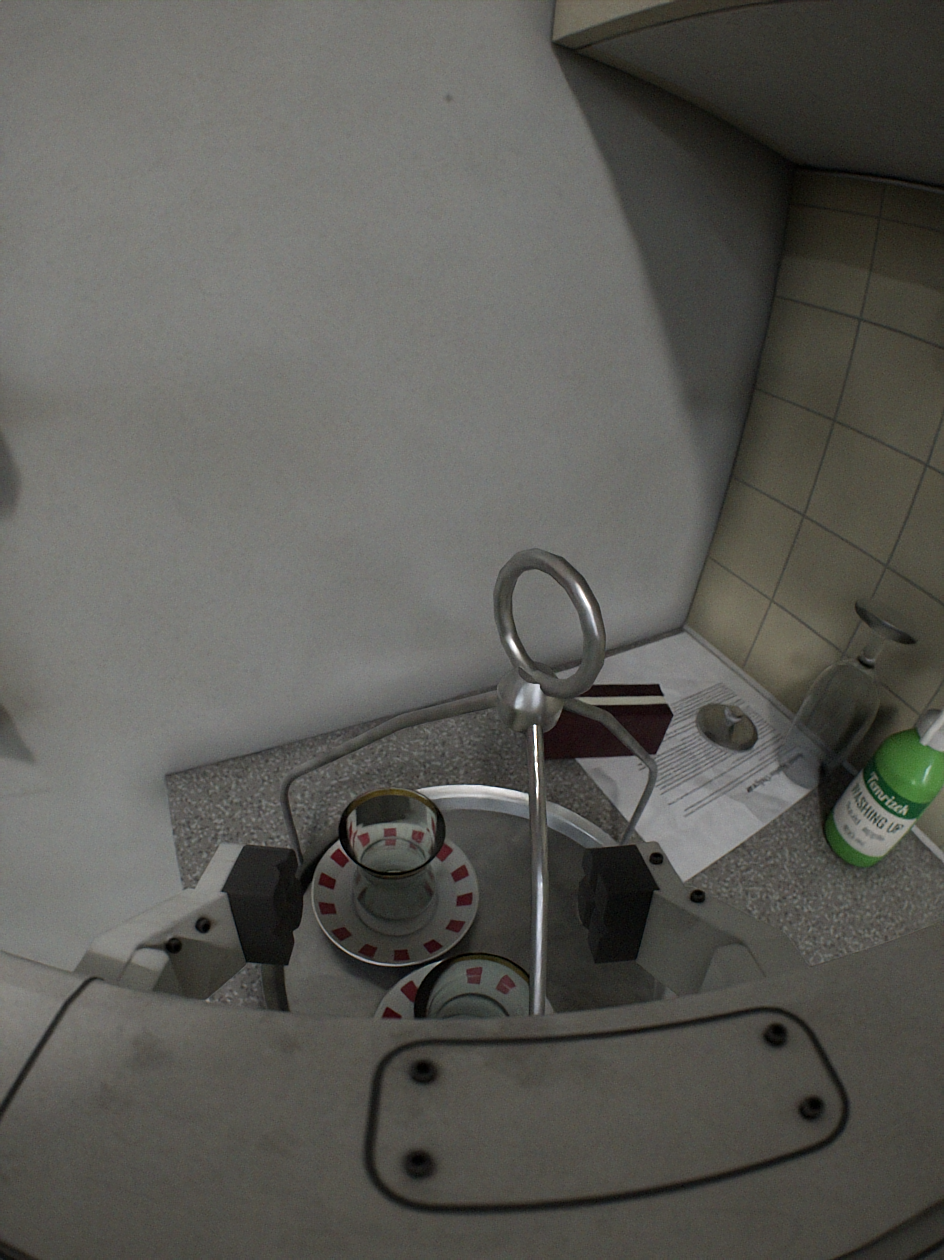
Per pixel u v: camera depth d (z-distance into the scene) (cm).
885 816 35.0
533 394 38.8
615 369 40.7
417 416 35.7
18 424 23.2
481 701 19.7
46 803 37.0
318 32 17.7
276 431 31.8
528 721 18.0
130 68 14.8
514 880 37.6
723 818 43.1
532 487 43.7
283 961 8.8
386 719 50.1
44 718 33.4
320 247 26.3
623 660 60.0
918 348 32.5
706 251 37.4
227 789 41.7
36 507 26.3
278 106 20.0
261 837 38.6
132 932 6.8
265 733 44.8
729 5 13.3
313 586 39.4
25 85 12.3
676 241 35.7
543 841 17.2
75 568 29.6
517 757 47.7
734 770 47.6
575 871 38.4
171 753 41.1
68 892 43.2
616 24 18.4
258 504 33.9
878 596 42.4
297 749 46.1
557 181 29.3
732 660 60.5
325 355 30.4
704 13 15.0
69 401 24.2
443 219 28.3
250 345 27.9
